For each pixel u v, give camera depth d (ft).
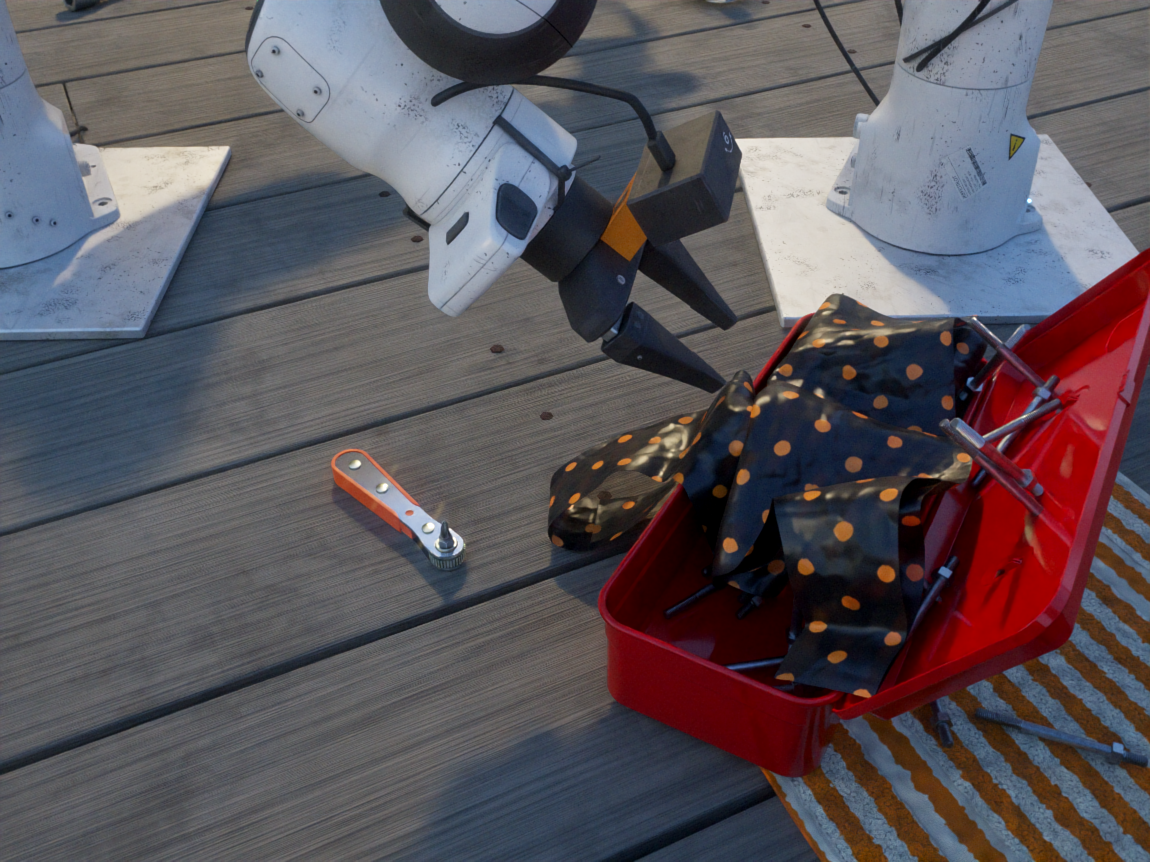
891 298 2.985
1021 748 1.942
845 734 1.965
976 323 2.163
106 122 3.937
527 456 2.556
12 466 2.545
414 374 2.802
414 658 2.116
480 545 2.341
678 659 1.832
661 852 1.812
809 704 1.728
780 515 1.836
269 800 1.887
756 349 2.870
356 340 2.916
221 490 2.474
